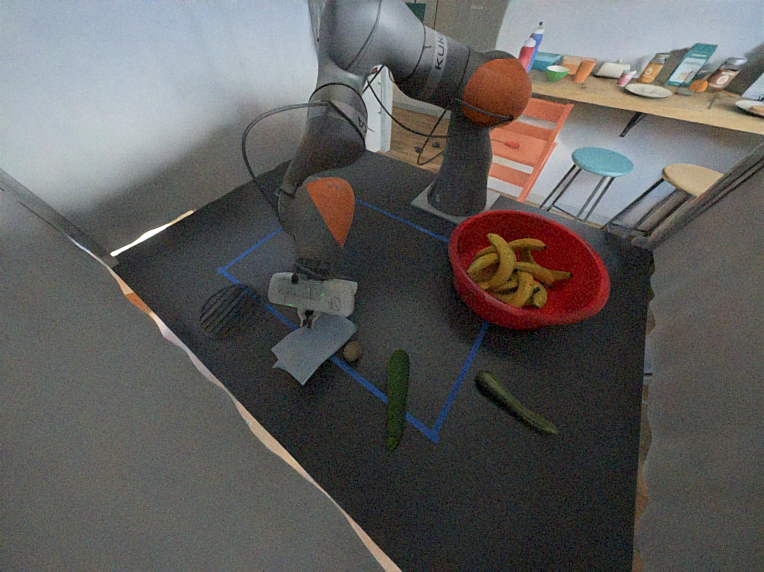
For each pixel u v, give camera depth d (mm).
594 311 534
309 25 997
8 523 101
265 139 1068
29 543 99
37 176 634
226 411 474
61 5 552
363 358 610
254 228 906
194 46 756
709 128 1421
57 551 102
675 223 749
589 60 1452
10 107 563
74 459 150
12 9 510
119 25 625
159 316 683
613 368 594
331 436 511
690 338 538
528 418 508
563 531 426
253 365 600
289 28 952
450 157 831
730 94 1223
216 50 804
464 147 798
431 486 462
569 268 698
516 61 617
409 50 526
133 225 847
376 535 423
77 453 156
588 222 2060
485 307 612
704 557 335
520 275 658
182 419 319
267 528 221
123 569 112
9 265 303
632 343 633
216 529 176
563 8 1440
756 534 305
